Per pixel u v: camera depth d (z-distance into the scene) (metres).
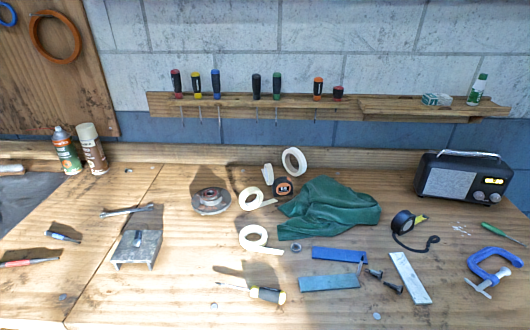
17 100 1.116
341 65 0.986
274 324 0.641
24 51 1.011
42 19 0.949
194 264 0.781
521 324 0.636
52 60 0.986
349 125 1.101
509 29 0.892
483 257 0.772
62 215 0.950
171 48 0.994
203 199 0.939
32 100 1.111
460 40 0.917
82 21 0.944
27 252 0.820
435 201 0.992
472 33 0.904
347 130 1.113
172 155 1.198
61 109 1.124
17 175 1.150
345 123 1.098
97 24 0.967
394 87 1.012
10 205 0.993
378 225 0.899
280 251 0.799
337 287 0.711
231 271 0.762
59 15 0.922
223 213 0.954
